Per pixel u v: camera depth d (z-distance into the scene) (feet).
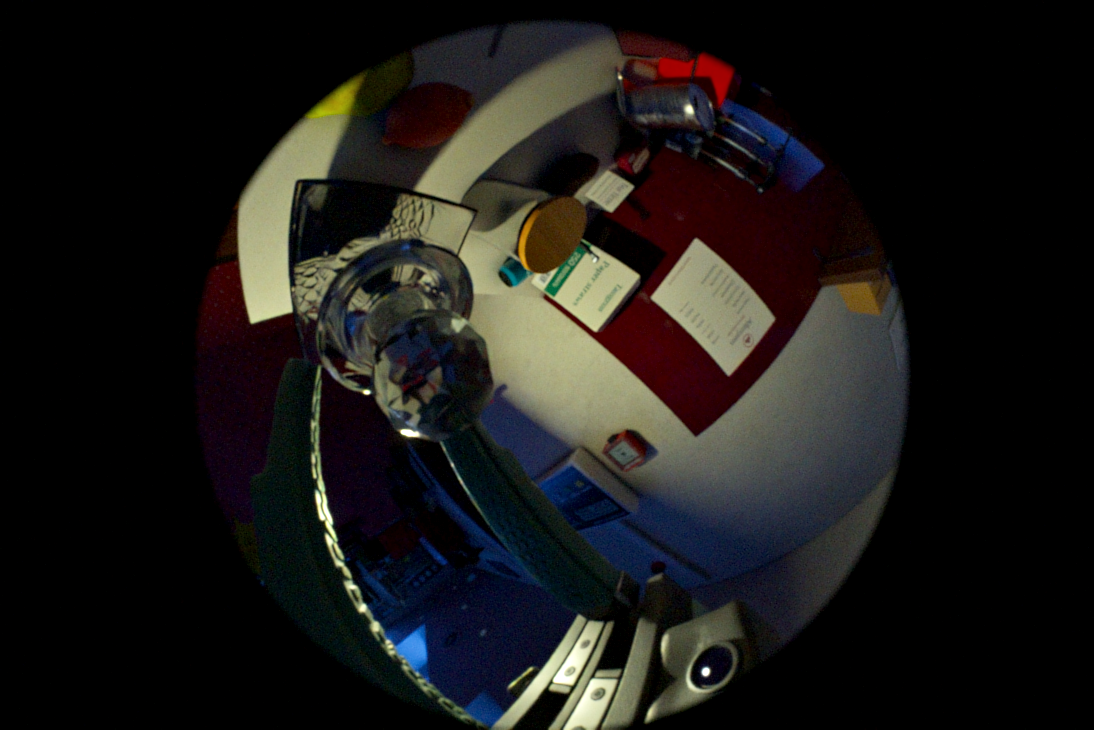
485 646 2.508
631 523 2.165
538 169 0.668
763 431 1.120
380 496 7.335
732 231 0.843
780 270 0.705
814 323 0.620
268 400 1.051
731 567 1.409
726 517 1.437
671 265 1.226
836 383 0.517
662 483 1.801
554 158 0.644
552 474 2.156
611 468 2.069
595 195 1.034
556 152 0.610
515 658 1.765
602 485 1.871
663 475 1.774
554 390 2.135
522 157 0.554
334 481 3.623
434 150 0.306
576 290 1.377
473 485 0.180
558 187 0.735
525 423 2.495
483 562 9.085
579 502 2.095
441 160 0.362
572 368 1.958
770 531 1.040
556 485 2.182
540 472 2.663
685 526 1.760
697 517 1.651
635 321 1.519
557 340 1.948
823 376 0.631
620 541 2.377
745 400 1.192
